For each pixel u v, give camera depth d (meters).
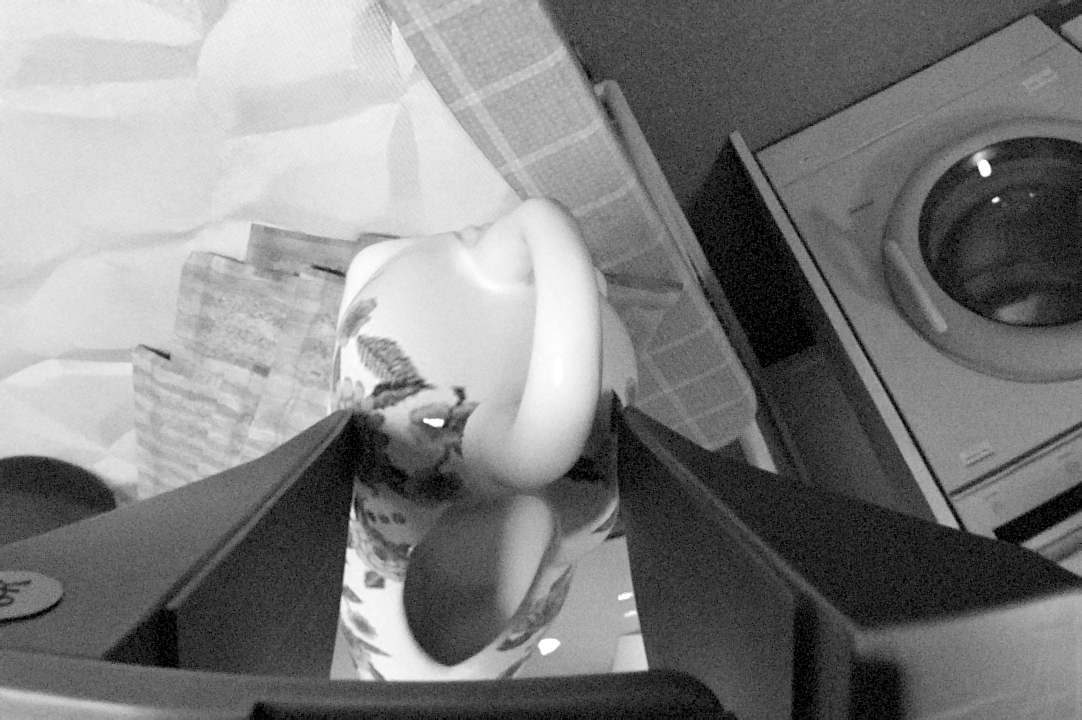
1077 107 1.277
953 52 1.510
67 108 0.219
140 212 0.241
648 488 0.100
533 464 0.092
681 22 1.348
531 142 0.257
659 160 1.485
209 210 0.245
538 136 0.257
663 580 0.090
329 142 0.241
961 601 0.051
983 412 0.972
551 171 0.265
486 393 0.115
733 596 0.069
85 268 0.247
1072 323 0.974
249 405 0.261
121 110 0.223
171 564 0.058
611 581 0.406
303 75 0.229
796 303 1.783
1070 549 0.795
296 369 0.258
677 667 0.083
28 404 0.274
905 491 1.127
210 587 0.058
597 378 0.092
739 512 0.074
